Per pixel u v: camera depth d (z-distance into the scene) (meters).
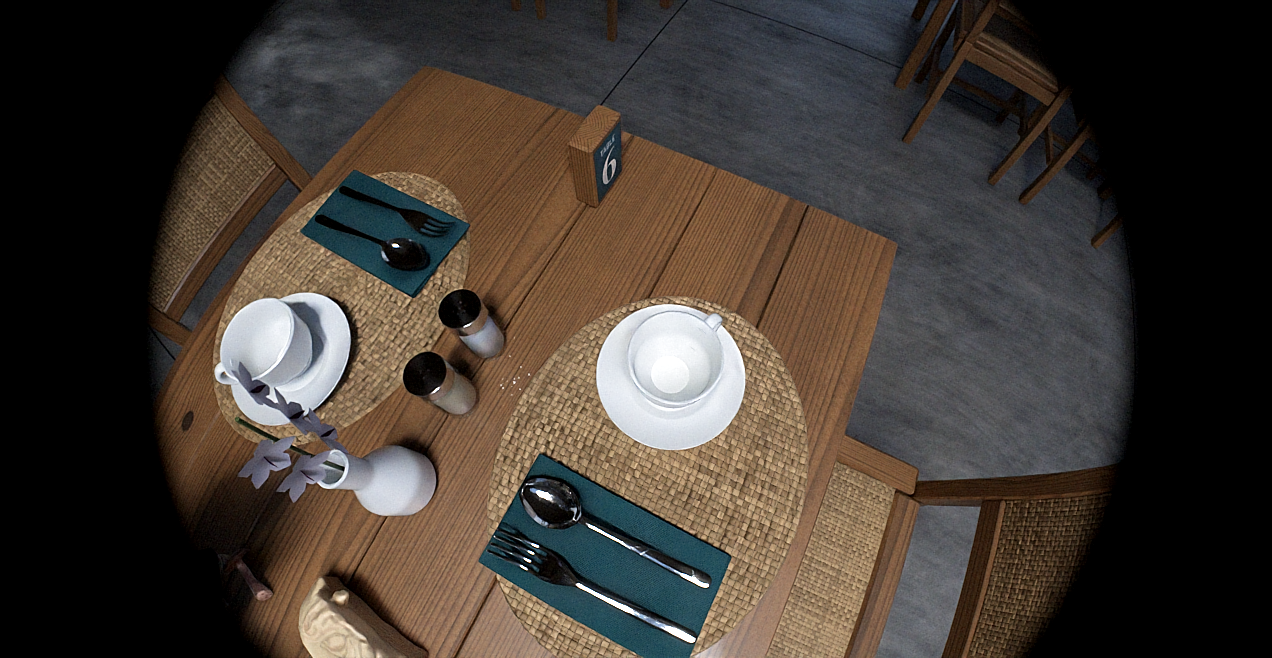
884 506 0.691
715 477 0.413
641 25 1.845
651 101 1.652
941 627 0.994
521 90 1.667
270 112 1.644
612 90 1.671
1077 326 1.330
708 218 0.531
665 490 0.407
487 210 0.530
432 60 1.745
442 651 0.354
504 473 0.409
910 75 1.664
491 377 0.450
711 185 0.551
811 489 0.414
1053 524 0.444
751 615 0.372
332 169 0.555
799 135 1.603
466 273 0.492
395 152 0.566
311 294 0.455
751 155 1.557
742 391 0.424
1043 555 0.435
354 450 0.418
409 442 0.423
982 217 1.488
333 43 1.819
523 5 1.902
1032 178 1.583
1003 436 1.184
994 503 0.543
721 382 0.433
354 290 0.479
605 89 1.674
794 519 0.398
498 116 0.592
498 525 0.385
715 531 0.393
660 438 0.408
